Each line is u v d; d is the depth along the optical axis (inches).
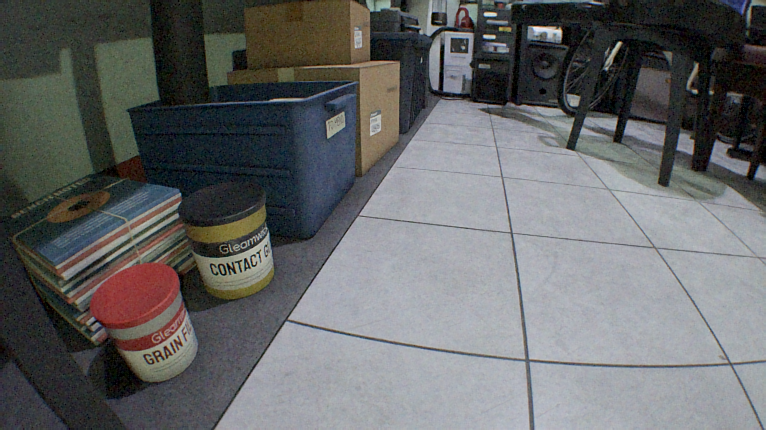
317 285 19.34
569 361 14.04
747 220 26.40
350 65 32.02
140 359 11.28
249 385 12.93
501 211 28.13
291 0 52.32
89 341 13.32
